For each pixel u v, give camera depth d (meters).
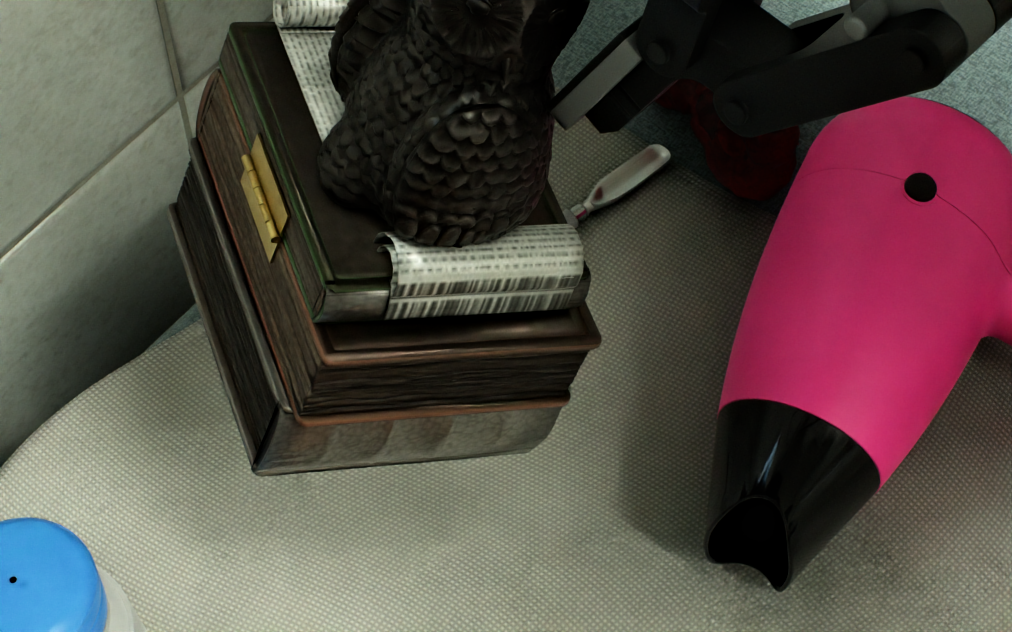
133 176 0.759
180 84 0.754
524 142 0.485
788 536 0.626
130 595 0.673
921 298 0.647
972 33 0.411
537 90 0.488
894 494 0.683
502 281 0.510
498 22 0.471
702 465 0.691
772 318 0.652
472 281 0.506
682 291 0.726
